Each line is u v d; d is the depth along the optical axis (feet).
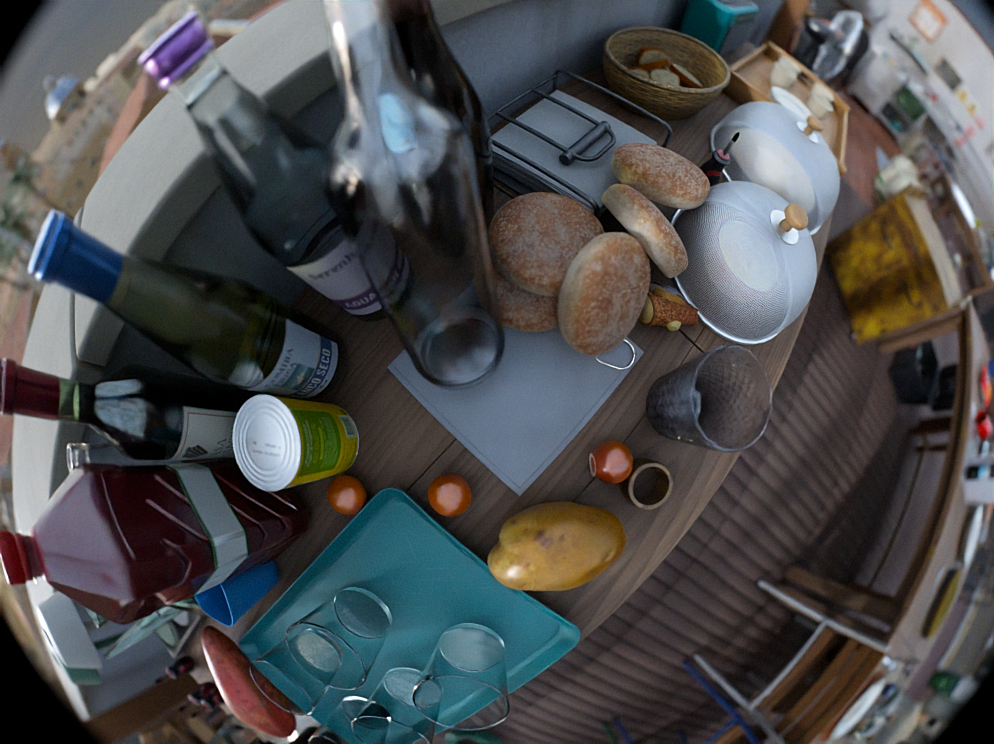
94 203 0.435
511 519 0.807
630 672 2.877
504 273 0.915
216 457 0.677
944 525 0.992
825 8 4.762
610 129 1.094
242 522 0.585
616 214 0.871
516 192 1.194
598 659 2.971
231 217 0.655
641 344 1.053
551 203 0.933
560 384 1.018
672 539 0.894
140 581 0.212
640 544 0.894
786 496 3.462
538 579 0.672
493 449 0.970
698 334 1.062
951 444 1.488
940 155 3.088
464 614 0.827
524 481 0.947
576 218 0.920
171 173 0.408
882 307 3.156
